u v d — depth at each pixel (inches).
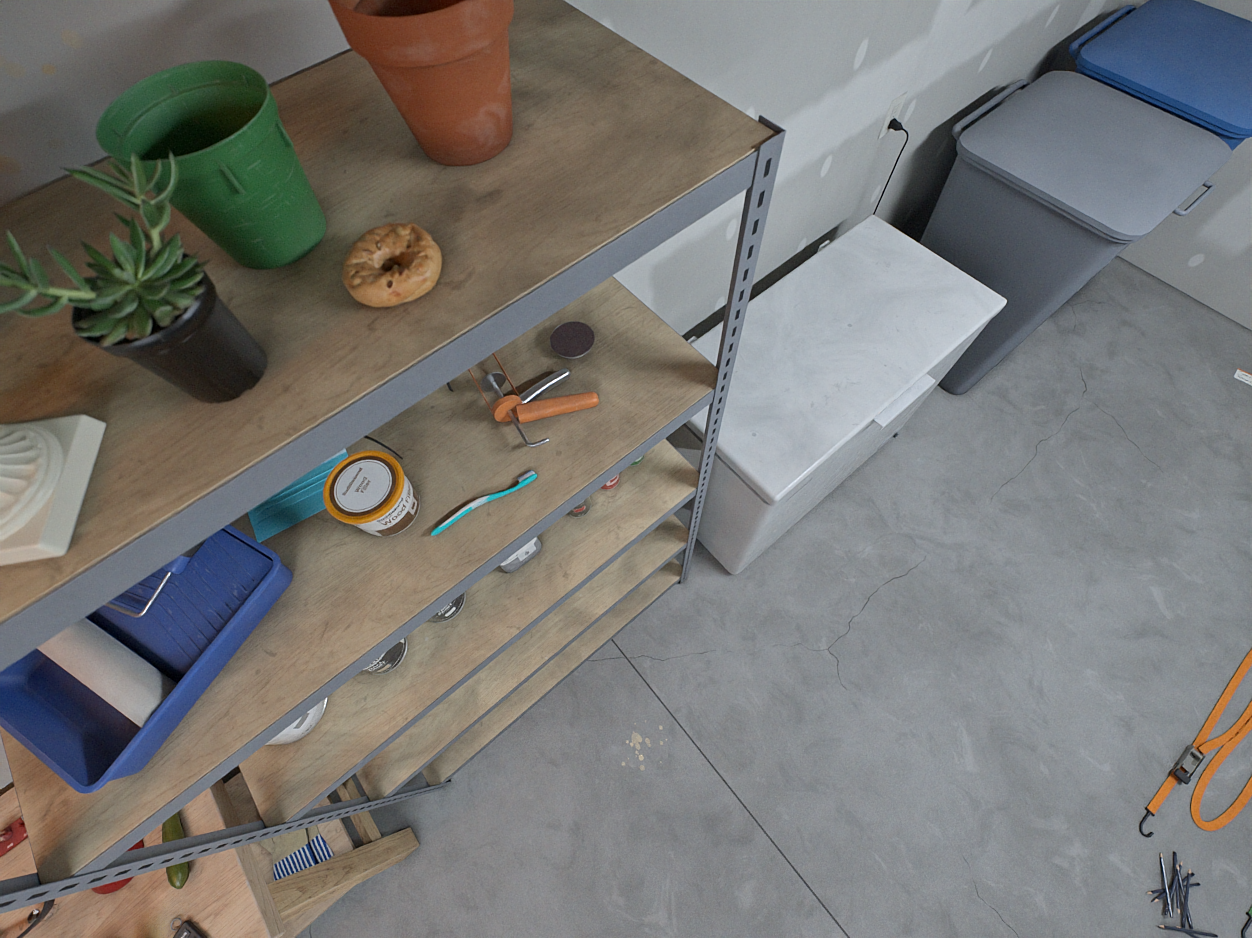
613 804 74.03
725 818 72.80
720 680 80.27
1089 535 87.39
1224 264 100.49
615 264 21.03
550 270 19.43
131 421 17.34
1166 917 66.50
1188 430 94.69
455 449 35.95
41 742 27.15
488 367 38.74
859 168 71.38
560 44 25.69
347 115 23.95
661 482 52.94
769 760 75.53
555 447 35.70
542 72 24.76
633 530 50.92
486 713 60.96
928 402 99.26
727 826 72.40
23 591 15.02
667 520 69.24
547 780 75.59
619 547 50.26
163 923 42.07
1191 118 72.47
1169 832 70.15
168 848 33.65
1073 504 89.74
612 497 52.46
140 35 22.37
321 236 20.50
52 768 26.26
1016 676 78.86
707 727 77.64
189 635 29.98
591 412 36.75
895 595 84.55
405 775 57.98
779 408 61.17
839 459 67.56
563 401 35.94
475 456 35.66
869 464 94.39
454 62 18.17
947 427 96.88
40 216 21.86
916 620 82.81
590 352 38.94
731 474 61.25
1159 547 86.09
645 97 23.63
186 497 16.08
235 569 30.92
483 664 46.90
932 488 91.98
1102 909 67.08
